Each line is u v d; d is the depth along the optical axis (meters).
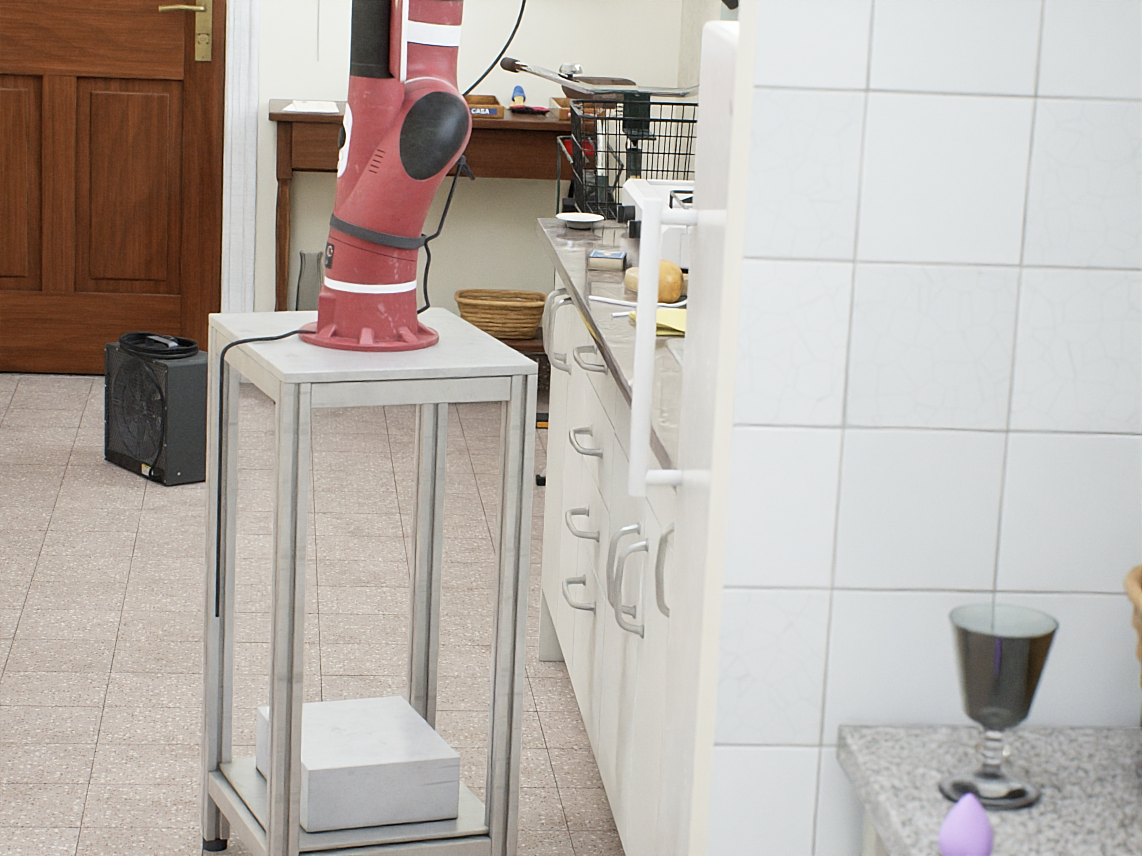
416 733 4.326
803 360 2.473
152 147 7.697
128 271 7.770
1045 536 2.534
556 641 5.509
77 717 5.070
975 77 2.430
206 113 7.684
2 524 6.304
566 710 5.234
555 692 5.334
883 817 2.342
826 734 2.558
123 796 4.697
